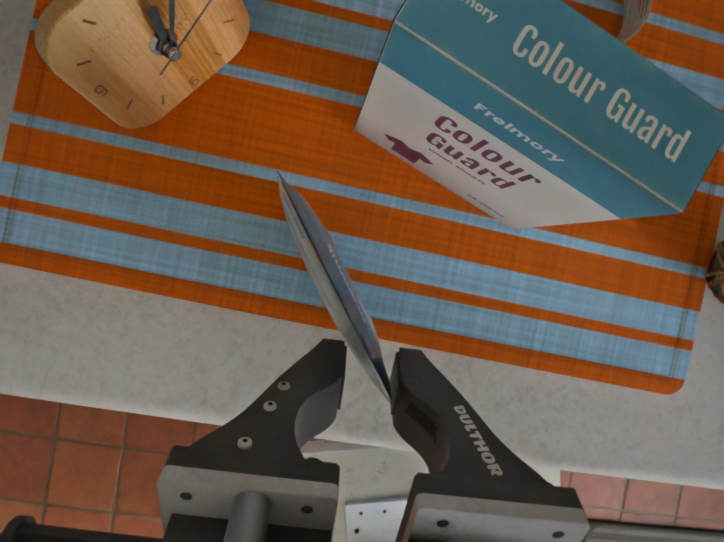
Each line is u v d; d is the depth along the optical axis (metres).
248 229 0.287
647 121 0.159
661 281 0.311
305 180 0.289
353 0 0.289
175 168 0.283
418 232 0.296
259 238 0.288
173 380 0.289
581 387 0.311
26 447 1.154
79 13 0.198
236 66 0.284
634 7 0.293
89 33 0.208
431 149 0.245
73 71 0.216
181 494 0.120
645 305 0.311
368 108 0.240
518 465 0.146
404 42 0.159
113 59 0.226
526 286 0.303
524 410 0.308
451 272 0.299
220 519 0.124
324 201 0.291
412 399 0.169
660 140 0.160
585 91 0.157
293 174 0.289
